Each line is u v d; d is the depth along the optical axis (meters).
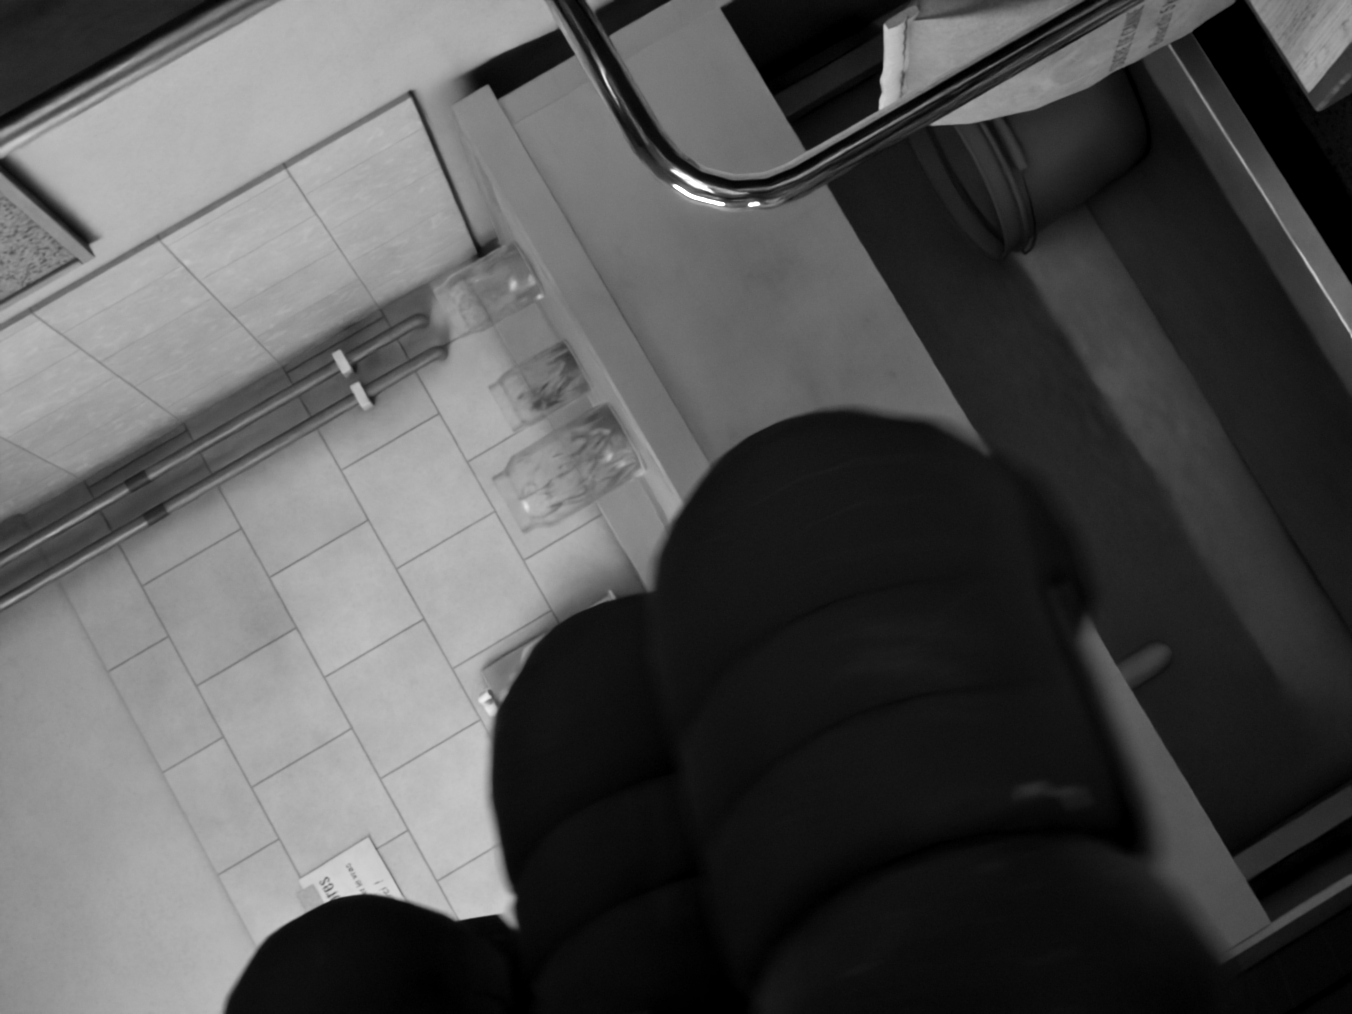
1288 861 2.828
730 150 2.313
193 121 2.059
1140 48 2.098
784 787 0.069
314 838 2.829
